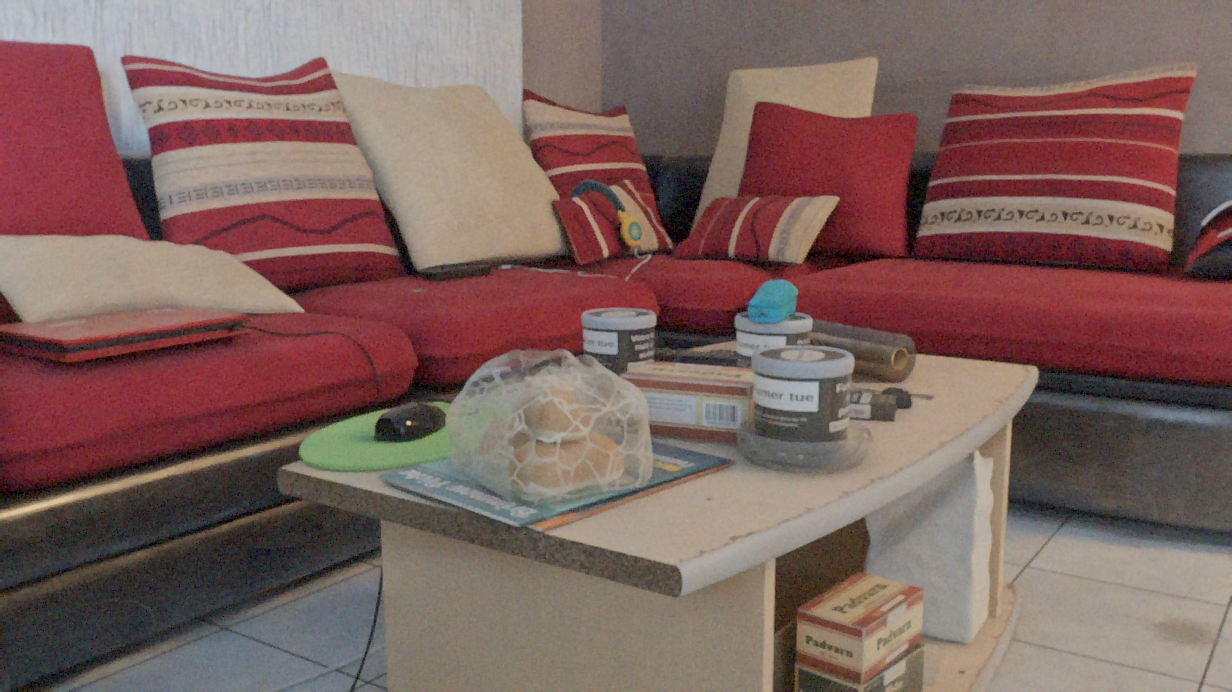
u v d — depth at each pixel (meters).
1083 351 2.088
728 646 1.013
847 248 2.891
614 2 3.862
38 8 2.095
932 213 2.802
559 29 3.716
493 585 1.179
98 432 1.428
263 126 2.209
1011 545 2.070
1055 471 2.146
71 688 1.523
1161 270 2.575
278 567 1.762
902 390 1.433
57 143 1.886
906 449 1.203
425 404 1.264
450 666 1.236
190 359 1.591
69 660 1.488
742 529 0.947
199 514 1.601
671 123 3.801
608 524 0.962
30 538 1.396
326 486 1.102
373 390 1.839
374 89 2.601
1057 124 2.645
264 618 1.755
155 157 2.087
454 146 2.612
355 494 1.078
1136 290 2.161
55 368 1.471
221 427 1.598
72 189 1.881
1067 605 1.792
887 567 1.563
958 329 2.213
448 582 1.219
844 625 1.270
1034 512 2.261
